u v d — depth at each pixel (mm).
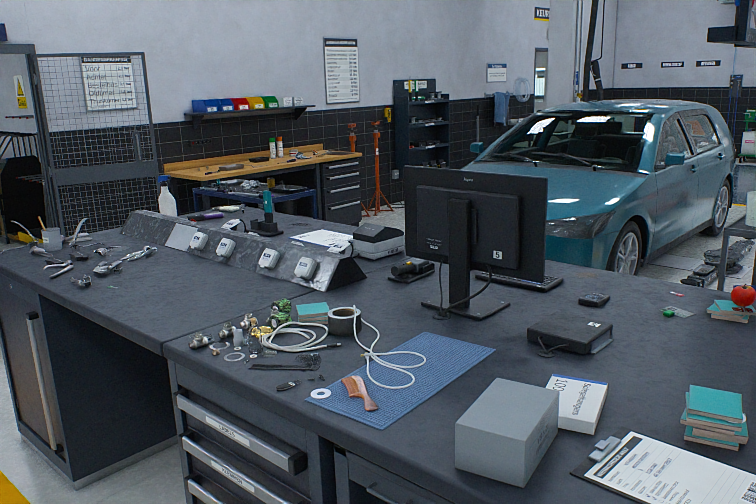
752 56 12232
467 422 1236
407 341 1872
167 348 1906
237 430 1696
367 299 2249
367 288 2367
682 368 1647
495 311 2075
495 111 10714
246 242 2734
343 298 2268
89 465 2902
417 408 1497
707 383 1563
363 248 2755
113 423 2959
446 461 1286
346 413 1479
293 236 3184
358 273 2453
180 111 6593
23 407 3180
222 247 2763
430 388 1584
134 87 6178
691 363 1673
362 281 2451
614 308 2082
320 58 7862
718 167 6406
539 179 1884
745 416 1292
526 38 11252
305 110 7816
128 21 6046
